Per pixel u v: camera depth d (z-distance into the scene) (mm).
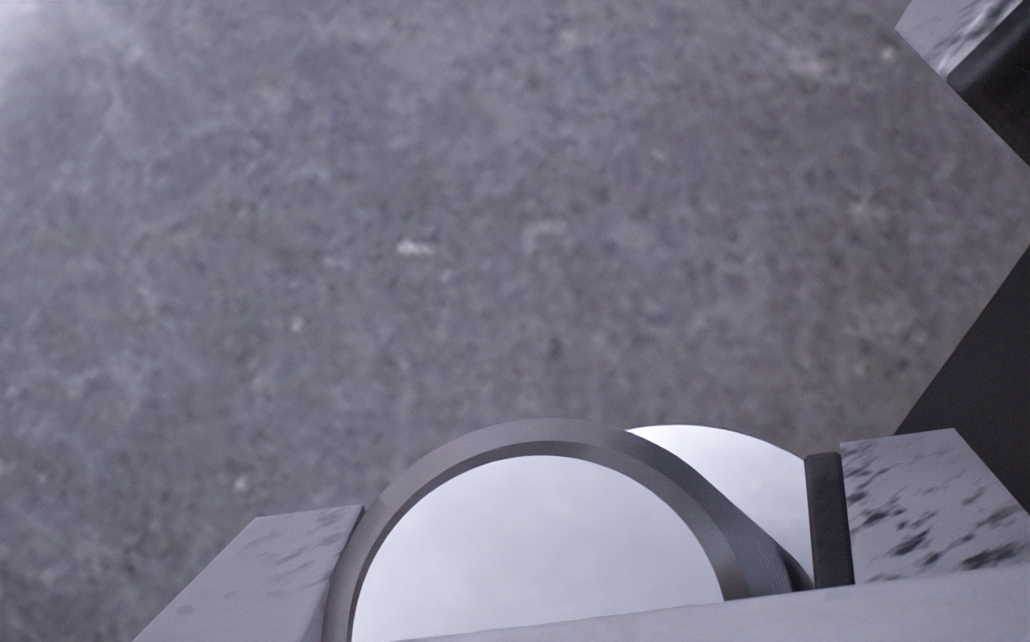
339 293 297
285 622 119
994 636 75
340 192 298
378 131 299
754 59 298
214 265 298
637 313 296
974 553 112
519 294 296
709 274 296
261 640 117
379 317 297
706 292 296
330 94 299
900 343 295
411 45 300
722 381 295
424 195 298
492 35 300
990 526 115
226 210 298
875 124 297
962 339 294
